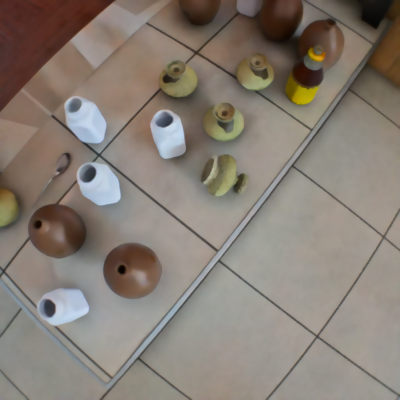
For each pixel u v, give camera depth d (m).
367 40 0.795
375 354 0.817
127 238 0.683
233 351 0.833
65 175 0.718
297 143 0.725
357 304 0.853
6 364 0.824
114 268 0.521
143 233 0.685
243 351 0.833
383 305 0.849
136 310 0.648
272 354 0.829
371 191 0.927
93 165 0.585
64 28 0.818
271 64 0.775
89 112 0.633
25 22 0.833
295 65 0.662
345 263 0.881
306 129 0.732
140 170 0.717
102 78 0.774
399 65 0.933
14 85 0.779
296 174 0.943
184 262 0.670
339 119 0.982
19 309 0.864
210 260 0.671
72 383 0.814
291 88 0.703
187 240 0.680
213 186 0.639
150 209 0.696
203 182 0.652
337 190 0.930
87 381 0.816
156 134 0.622
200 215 0.691
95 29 0.813
